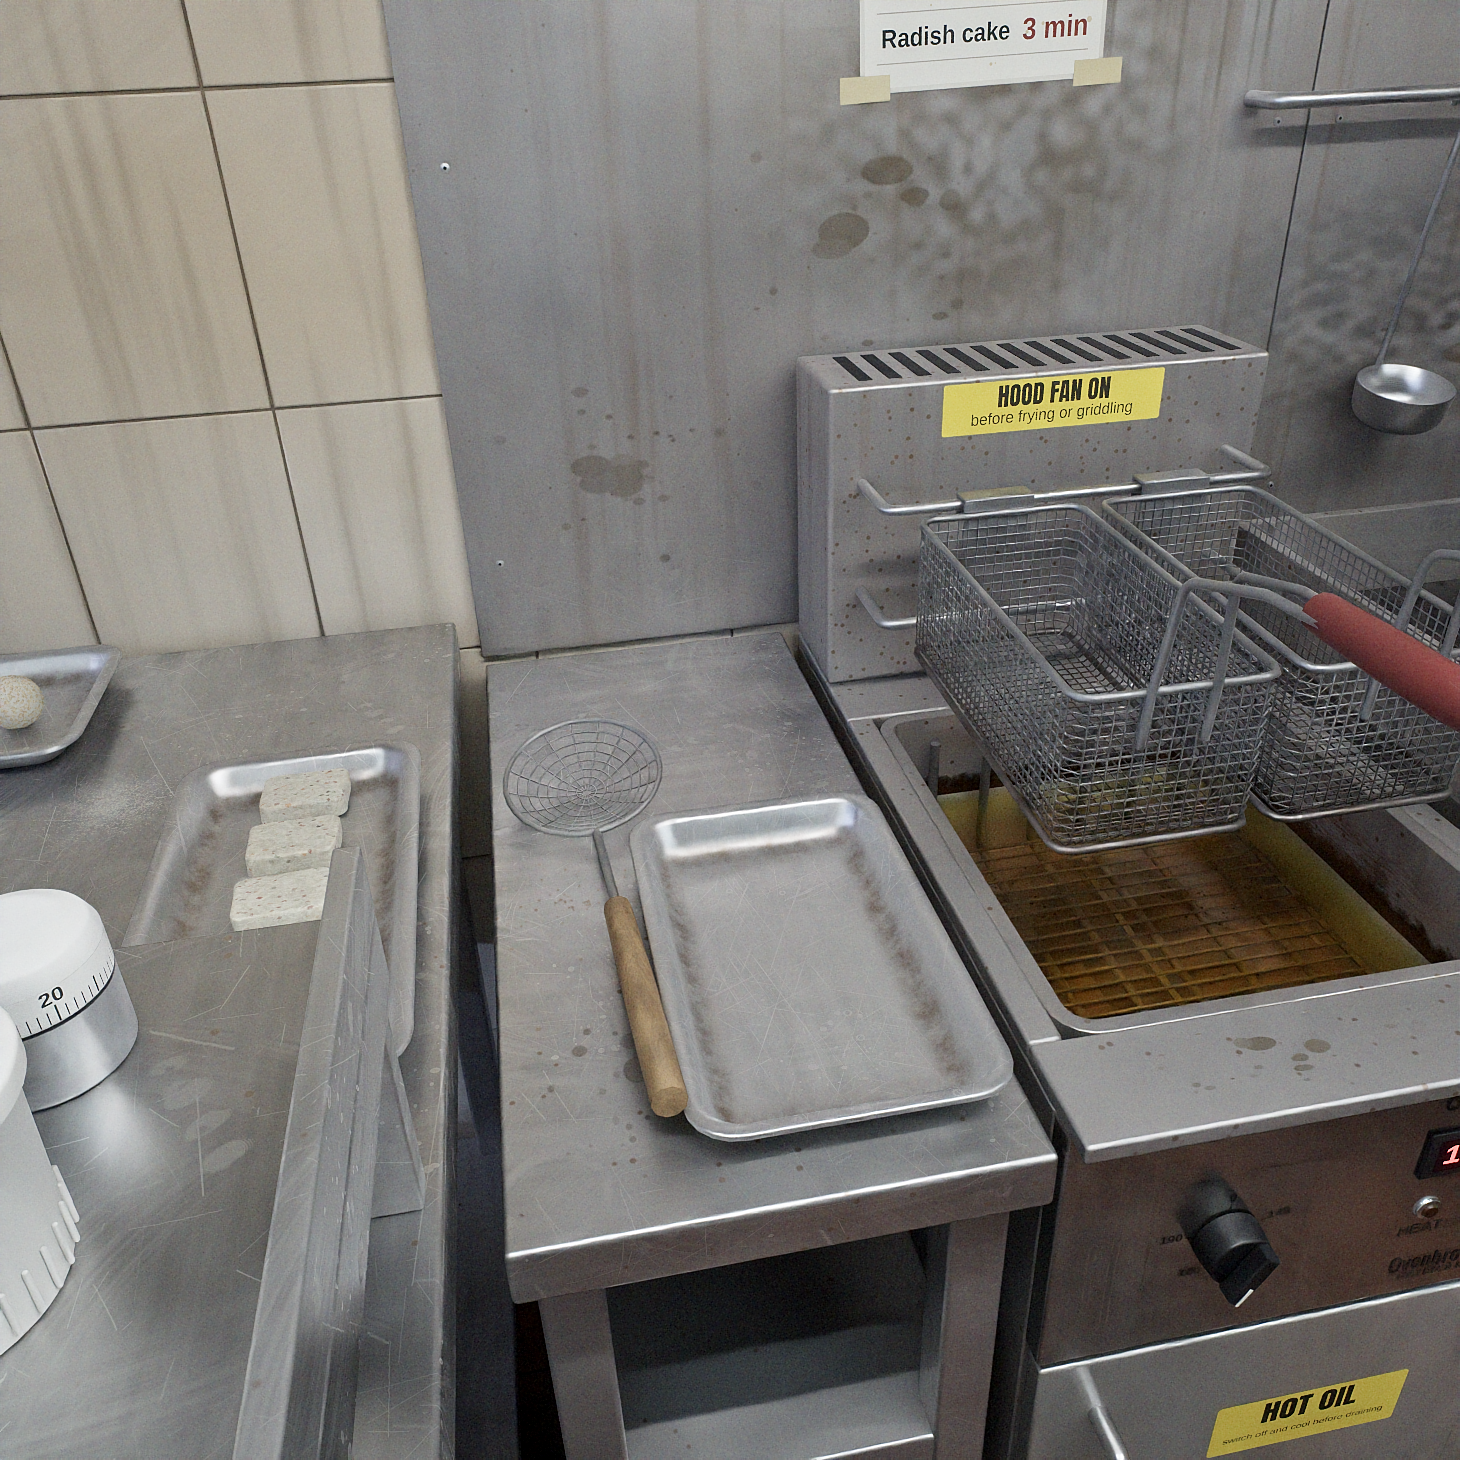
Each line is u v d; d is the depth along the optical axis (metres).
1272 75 1.105
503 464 1.145
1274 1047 0.735
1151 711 0.754
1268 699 0.779
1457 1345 0.892
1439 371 1.280
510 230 1.049
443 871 0.839
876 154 1.074
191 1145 0.424
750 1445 0.842
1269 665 0.776
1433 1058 0.723
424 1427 0.503
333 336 1.073
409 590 1.197
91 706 1.015
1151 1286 0.784
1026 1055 0.752
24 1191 0.355
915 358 1.099
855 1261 0.964
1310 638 1.101
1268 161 1.141
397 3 0.956
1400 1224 0.802
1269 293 1.204
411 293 1.068
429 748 0.985
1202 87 1.098
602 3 0.981
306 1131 0.382
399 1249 0.578
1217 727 0.850
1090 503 1.116
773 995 0.792
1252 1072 0.719
